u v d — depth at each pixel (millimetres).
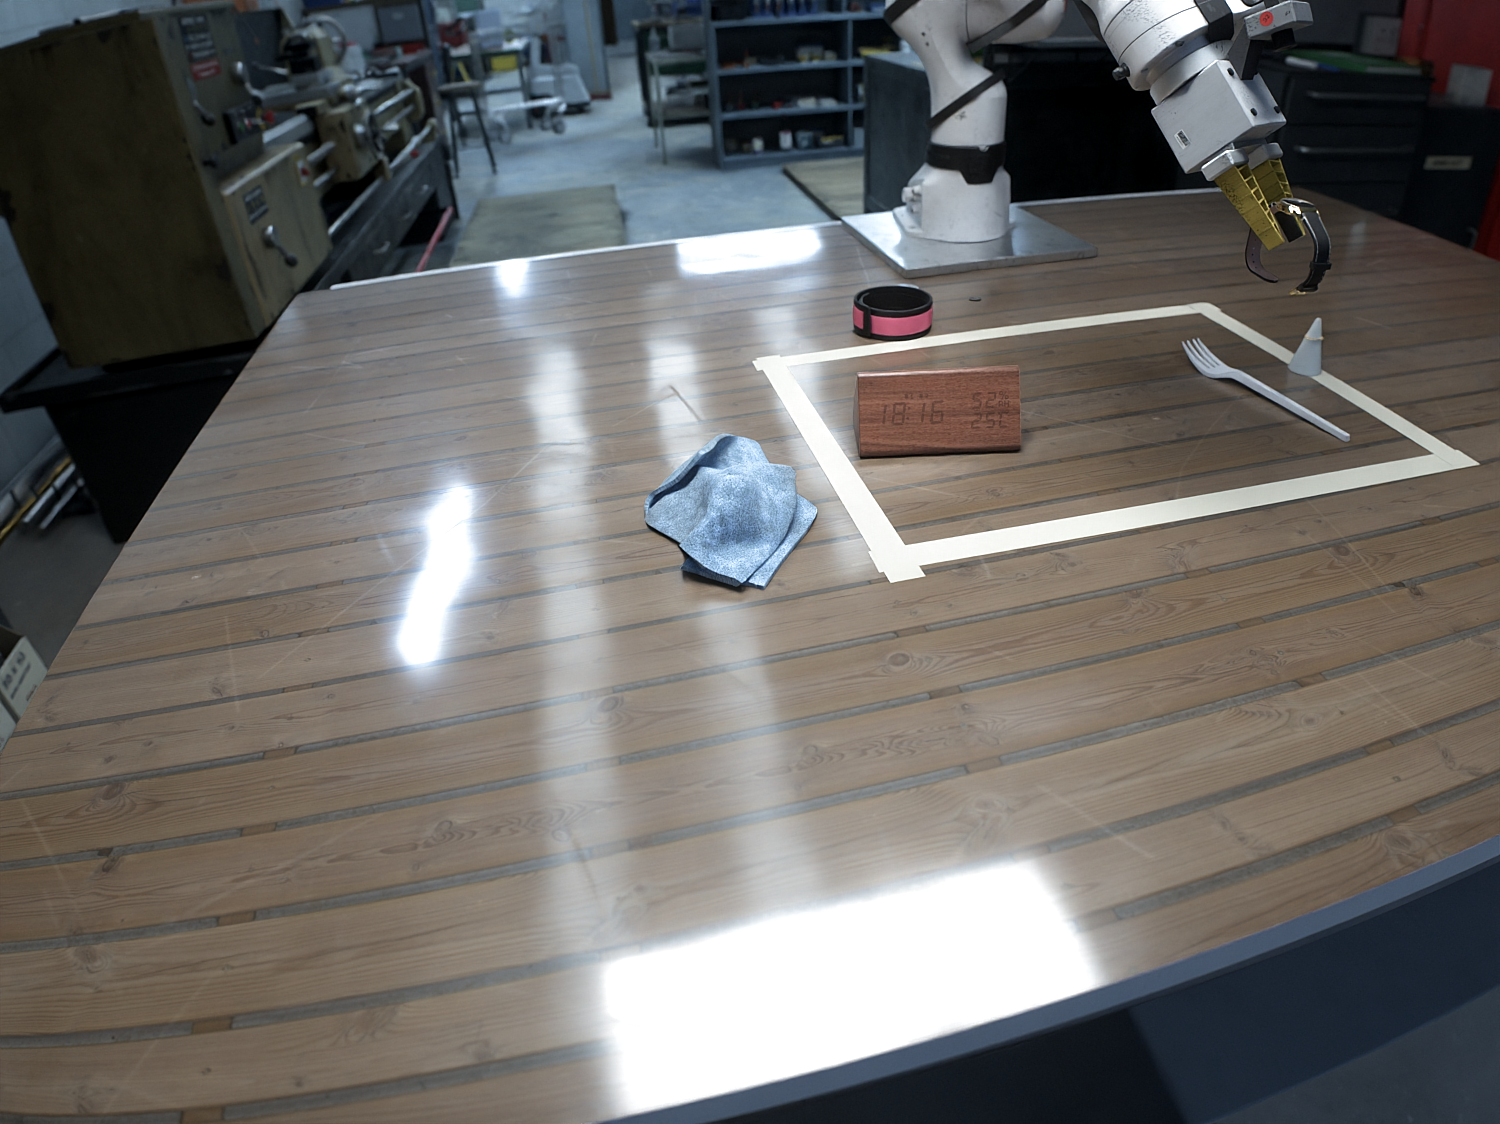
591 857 455
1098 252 1280
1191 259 1242
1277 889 413
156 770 513
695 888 437
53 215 1734
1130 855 438
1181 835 446
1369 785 460
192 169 1756
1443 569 615
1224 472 745
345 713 552
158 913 428
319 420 926
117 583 687
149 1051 364
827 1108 848
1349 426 805
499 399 943
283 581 678
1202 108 590
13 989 383
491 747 523
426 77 6009
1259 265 641
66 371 2072
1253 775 474
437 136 4674
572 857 456
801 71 5792
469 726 539
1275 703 518
